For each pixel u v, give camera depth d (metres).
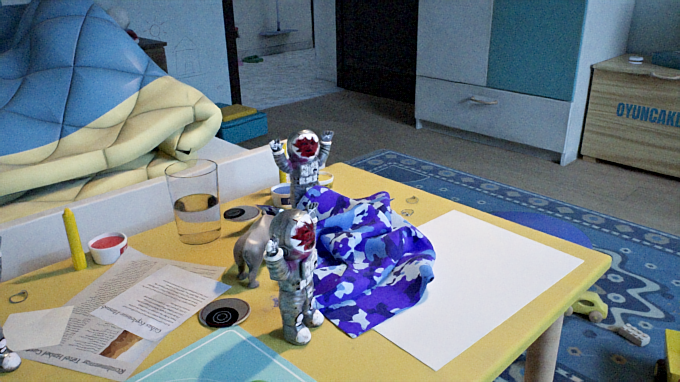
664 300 1.459
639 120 2.256
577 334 1.336
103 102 1.043
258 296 0.627
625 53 2.611
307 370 0.513
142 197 0.868
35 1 1.180
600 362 1.241
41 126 1.008
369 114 3.289
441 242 0.736
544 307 0.598
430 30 2.718
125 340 0.556
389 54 3.499
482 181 2.263
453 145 2.724
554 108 2.364
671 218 1.932
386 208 0.786
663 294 1.485
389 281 0.645
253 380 0.499
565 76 2.287
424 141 2.790
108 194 0.837
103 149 0.942
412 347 0.539
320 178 0.911
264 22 5.298
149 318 0.589
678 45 2.436
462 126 2.748
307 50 5.651
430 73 2.796
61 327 0.576
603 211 1.996
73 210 0.794
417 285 0.615
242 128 2.777
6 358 0.511
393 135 2.893
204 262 0.700
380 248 0.674
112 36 1.092
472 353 0.530
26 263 0.767
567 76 2.281
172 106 1.027
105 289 0.644
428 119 2.894
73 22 1.087
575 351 1.279
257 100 3.667
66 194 0.903
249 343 0.547
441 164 2.477
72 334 0.565
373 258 0.675
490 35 2.493
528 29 2.345
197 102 1.042
